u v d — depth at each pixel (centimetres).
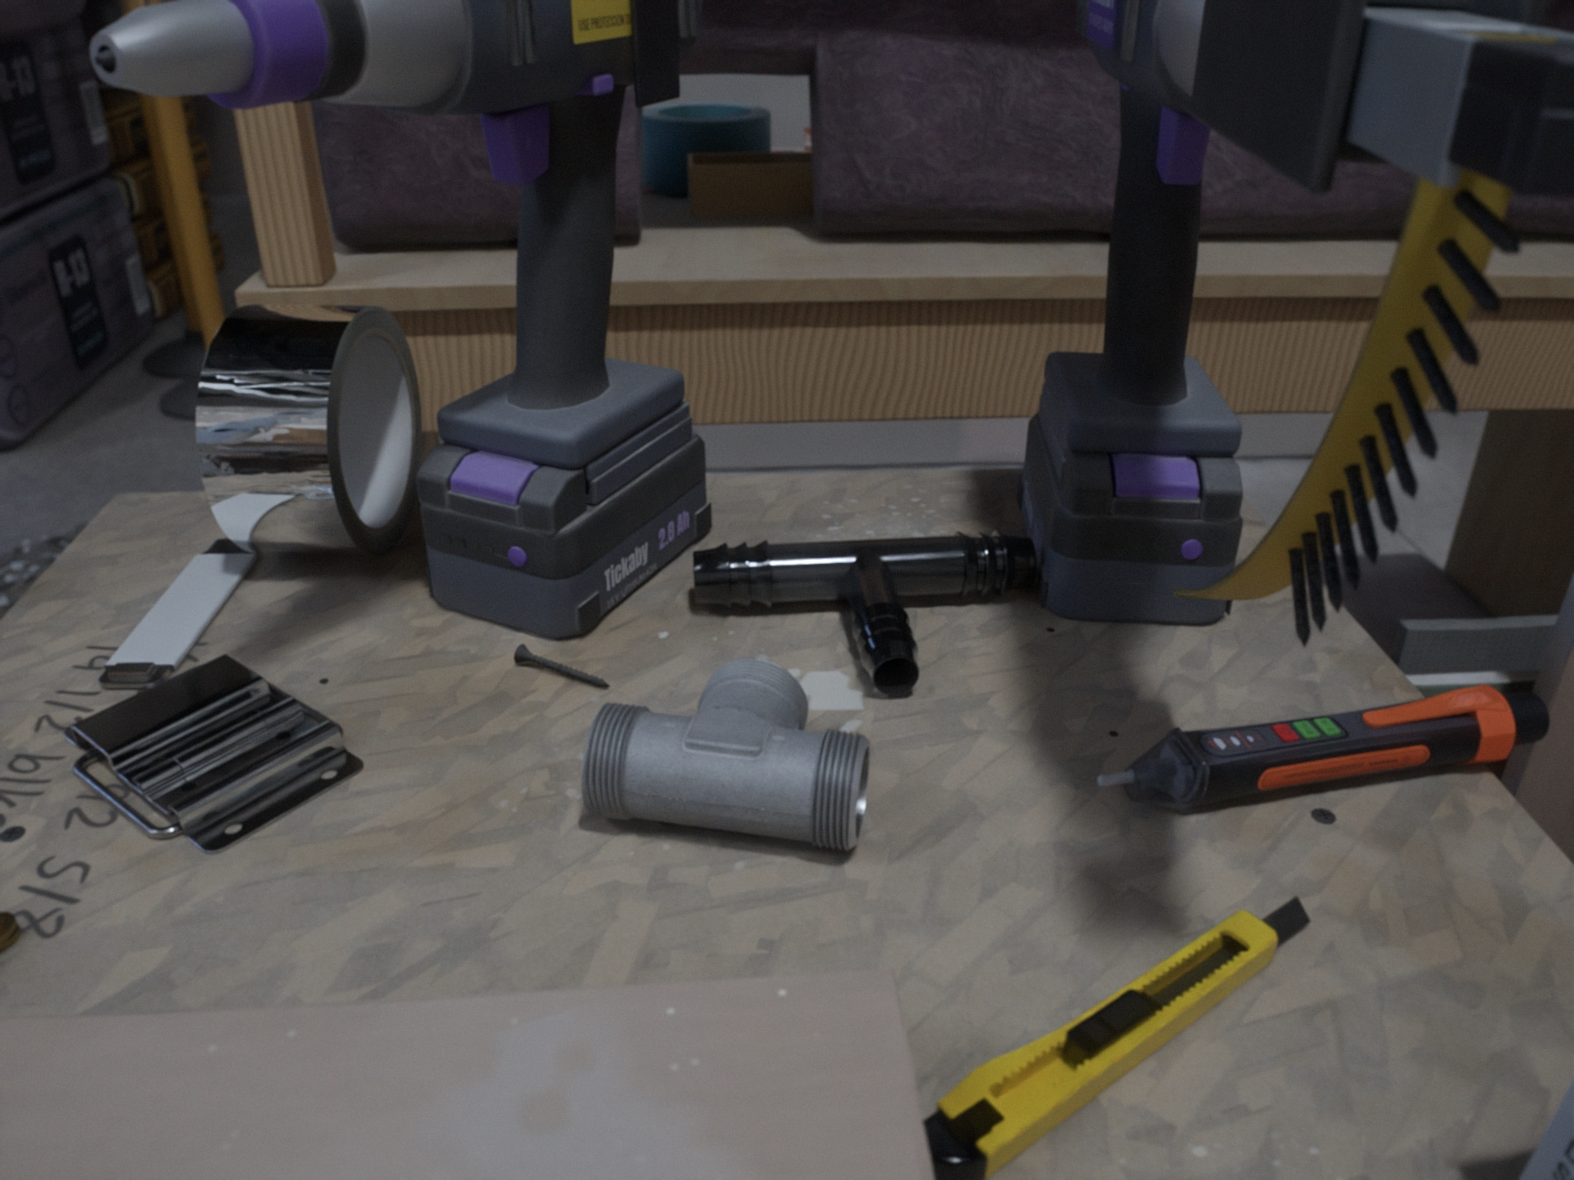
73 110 297.8
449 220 84.1
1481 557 140.5
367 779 40.9
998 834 38.6
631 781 37.1
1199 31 35.0
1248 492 255.1
